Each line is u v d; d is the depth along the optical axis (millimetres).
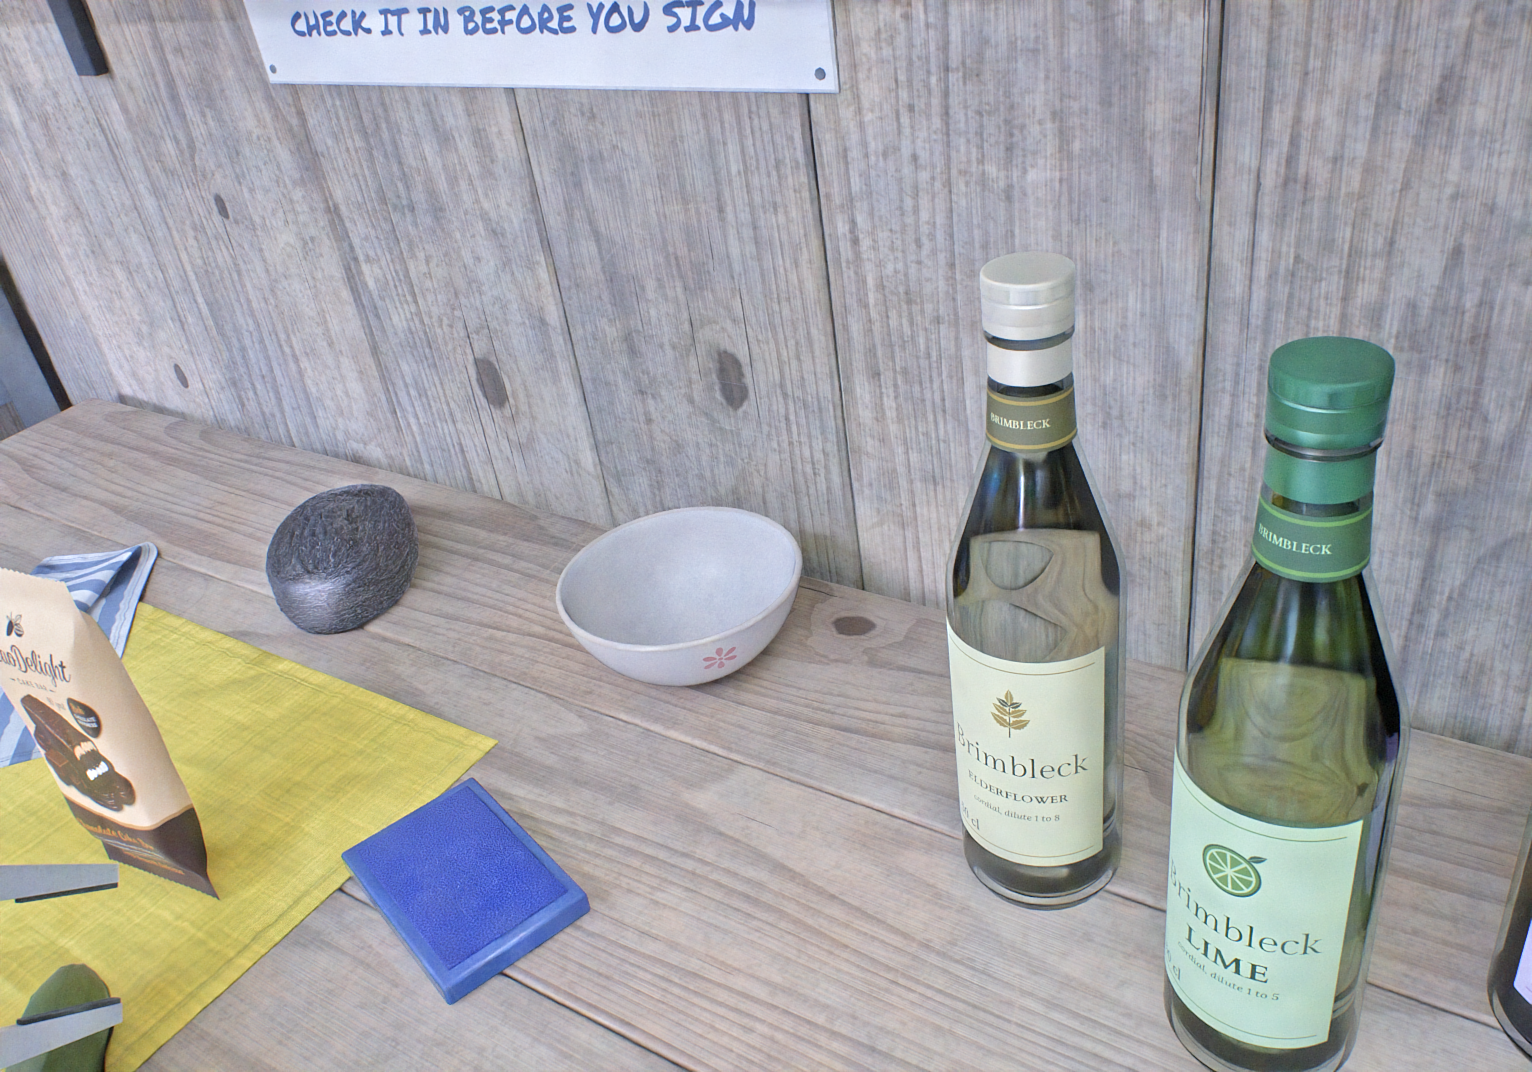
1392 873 511
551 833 594
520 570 794
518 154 721
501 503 871
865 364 663
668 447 780
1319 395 315
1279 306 528
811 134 614
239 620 789
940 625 689
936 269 610
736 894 548
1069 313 402
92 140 954
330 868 593
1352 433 320
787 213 640
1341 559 339
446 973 517
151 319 1044
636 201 691
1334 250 505
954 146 571
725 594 708
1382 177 481
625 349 756
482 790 606
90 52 882
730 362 715
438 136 749
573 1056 490
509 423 854
